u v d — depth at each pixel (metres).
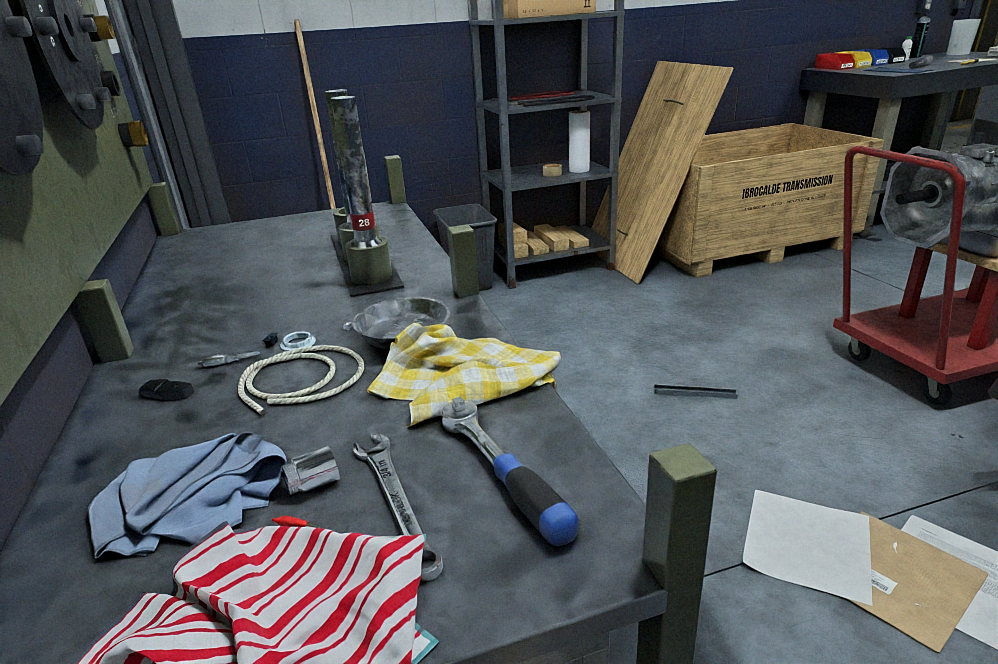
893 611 1.537
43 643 0.538
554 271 3.608
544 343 2.846
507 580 0.565
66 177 0.965
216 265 1.348
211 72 2.941
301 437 0.776
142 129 1.368
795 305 3.044
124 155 1.326
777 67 3.858
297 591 0.557
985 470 1.963
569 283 3.441
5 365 0.673
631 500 0.646
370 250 1.162
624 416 2.313
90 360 0.969
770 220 3.399
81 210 0.999
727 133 3.834
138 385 0.913
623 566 0.572
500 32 2.848
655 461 0.517
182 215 2.945
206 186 2.970
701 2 3.538
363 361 0.938
